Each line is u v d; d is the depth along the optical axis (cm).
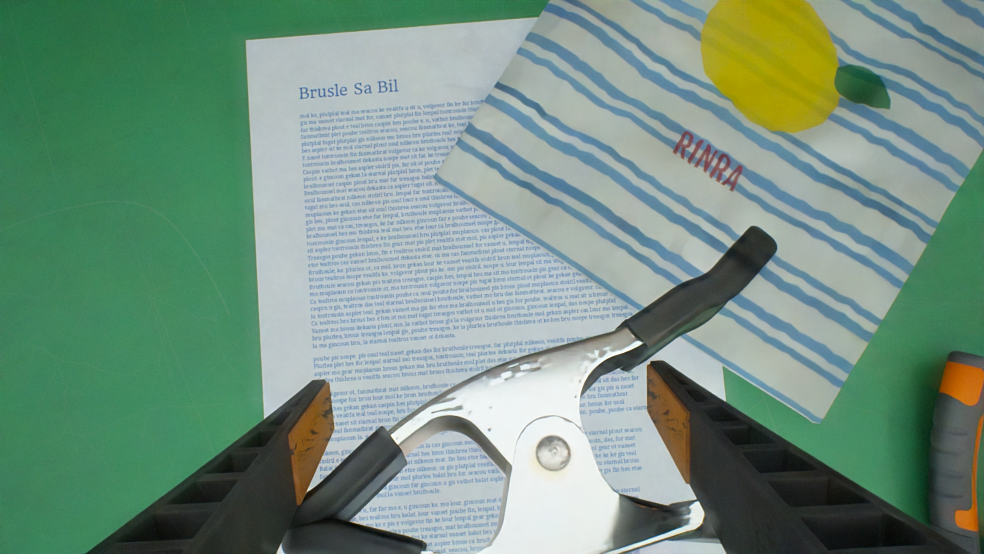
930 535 9.7
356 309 37.2
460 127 38.0
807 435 36.4
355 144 38.0
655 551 35.9
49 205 37.9
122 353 37.1
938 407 34.6
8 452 36.7
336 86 38.3
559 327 37.0
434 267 37.3
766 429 13.7
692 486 15.2
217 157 38.0
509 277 37.2
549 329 37.0
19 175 38.0
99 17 38.8
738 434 14.0
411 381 36.8
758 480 11.6
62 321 37.3
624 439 36.4
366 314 37.1
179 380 37.0
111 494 36.5
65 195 37.9
